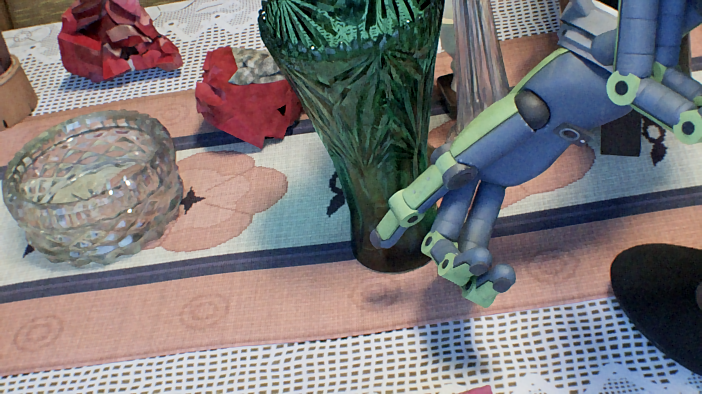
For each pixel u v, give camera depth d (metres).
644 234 0.728
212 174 0.874
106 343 0.739
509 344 0.675
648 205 0.751
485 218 0.662
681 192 0.755
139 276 0.789
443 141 0.854
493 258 0.737
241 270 0.774
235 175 0.867
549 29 0.961
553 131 0.637
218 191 0.855
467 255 0.605
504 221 0.765
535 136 0.639
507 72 0.915
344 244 0.777
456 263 0.613
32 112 1.009
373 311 0.717
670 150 0.794
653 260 0.660
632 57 0.491
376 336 0.701
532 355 0.664
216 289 0.763
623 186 0.772
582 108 0.619
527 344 0.674
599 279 0.702
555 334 0.674
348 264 0.759
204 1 1.127
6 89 0.979
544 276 0.714
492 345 0.677
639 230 0.732
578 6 0.604
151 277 0.786
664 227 0.730
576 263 0.718
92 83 1.035
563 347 0.667
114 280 0.791
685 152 0.790
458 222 0.652
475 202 0.668
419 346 0.687
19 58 1.101
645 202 0.754
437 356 0.678
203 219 0.829
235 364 0.704
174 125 0.943
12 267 0.825
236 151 0.894
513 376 0.655
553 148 0.647
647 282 0.647
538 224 0.756
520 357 0.665
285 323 0.723
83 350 0.737
